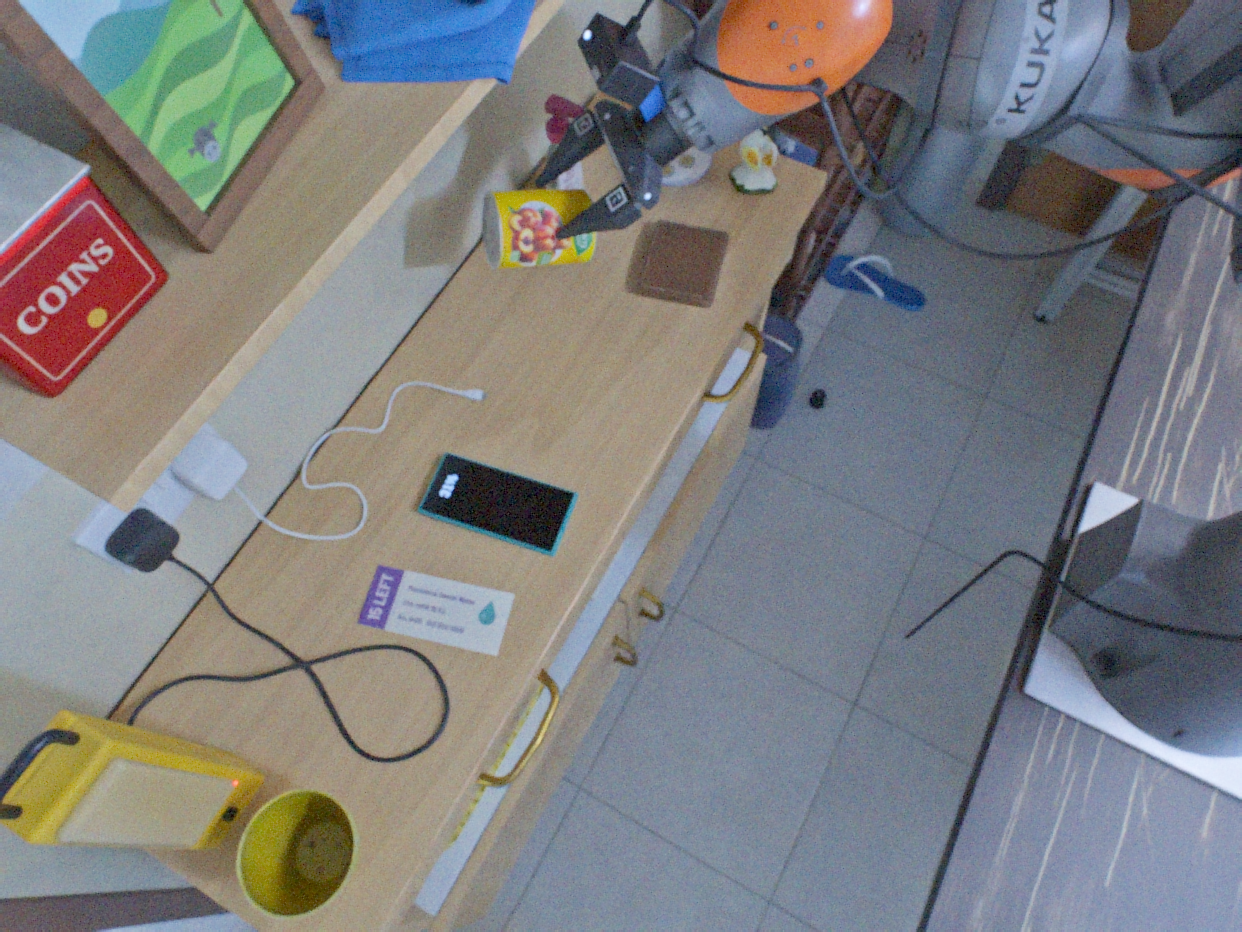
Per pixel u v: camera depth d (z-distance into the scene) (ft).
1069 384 6.454
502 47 1.865
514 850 4.673
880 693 5.502
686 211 3.559
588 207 2.783
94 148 1.815
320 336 2.870
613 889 5.050
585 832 5.187
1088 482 3.235
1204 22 2.301
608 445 3.094
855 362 6.583
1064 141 2.482
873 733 5.396
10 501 2.057
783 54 2.319
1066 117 2.351
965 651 5.605
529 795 4.276
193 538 2.740
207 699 2.734
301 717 2.703
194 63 1.581
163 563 2.471
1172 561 2.546
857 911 4.969
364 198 1.737
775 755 5.353
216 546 2.868
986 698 5.472
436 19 1.837
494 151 3.349
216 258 1.679
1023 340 6.633
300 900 2.388
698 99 2.433
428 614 2.832
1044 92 2.317
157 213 1.733
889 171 7.391
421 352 3.287
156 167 1.522
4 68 1.617
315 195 1.743
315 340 2.855
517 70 3.238
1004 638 5.636
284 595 2.879
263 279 1.653
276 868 2.442
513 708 2.717
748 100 2.419
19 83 1.653
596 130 2.717
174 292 1.645
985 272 6.922
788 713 5.461
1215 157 2.455
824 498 6.099
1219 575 2.410
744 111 2.449
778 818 5.195
